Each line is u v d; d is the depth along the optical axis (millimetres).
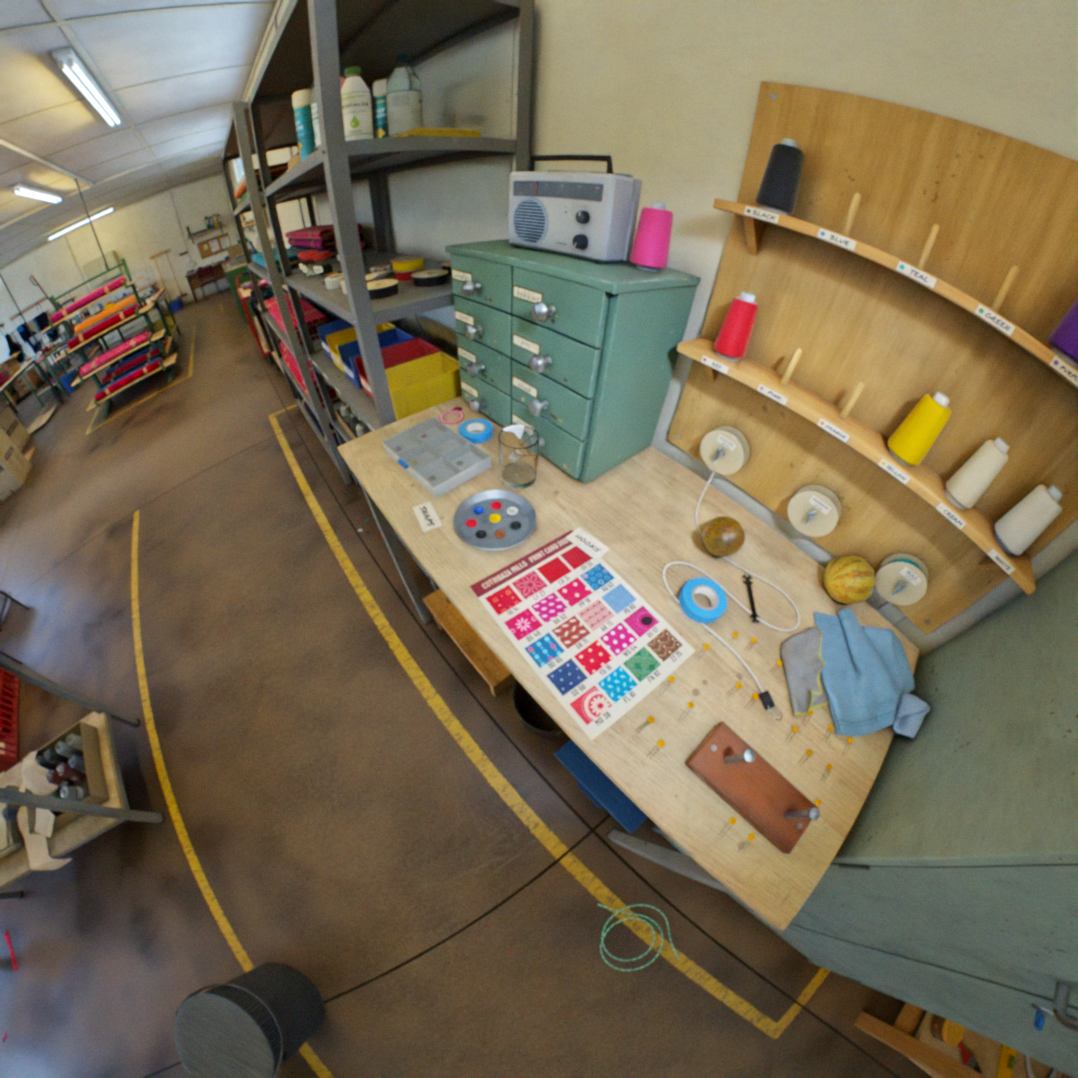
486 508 690
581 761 905
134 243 4379
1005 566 284
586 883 877
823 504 548
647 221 449
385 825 972
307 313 1482
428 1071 388
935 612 457
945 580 426
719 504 723
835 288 386
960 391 310
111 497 1902
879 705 424
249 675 1261
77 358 3696
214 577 1550
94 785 628
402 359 1153
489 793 1071
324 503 1901
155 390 3026
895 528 480
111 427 2573
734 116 321
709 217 471
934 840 195
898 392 389
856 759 388
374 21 314
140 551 1614
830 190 302
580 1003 589
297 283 972
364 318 672
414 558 1590
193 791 915
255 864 799
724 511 711
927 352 326
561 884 876
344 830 942
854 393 415
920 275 244
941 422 320
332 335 1210
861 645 484
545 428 721
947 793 230
